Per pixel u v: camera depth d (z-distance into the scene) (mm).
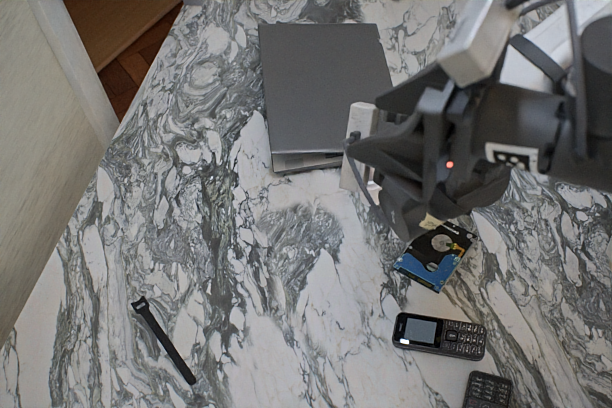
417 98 581
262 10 1280
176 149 1096
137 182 1063
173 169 1071
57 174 1128
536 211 954
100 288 956
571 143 475
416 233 670
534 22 1182
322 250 954
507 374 822
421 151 526
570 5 413
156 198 1041
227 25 1265
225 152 1081
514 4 446
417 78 564
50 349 908
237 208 1013
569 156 469
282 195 1018
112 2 2517
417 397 818
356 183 742
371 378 837
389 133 526
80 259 989
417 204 656
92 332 916
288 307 907
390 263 930
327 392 833
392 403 817
